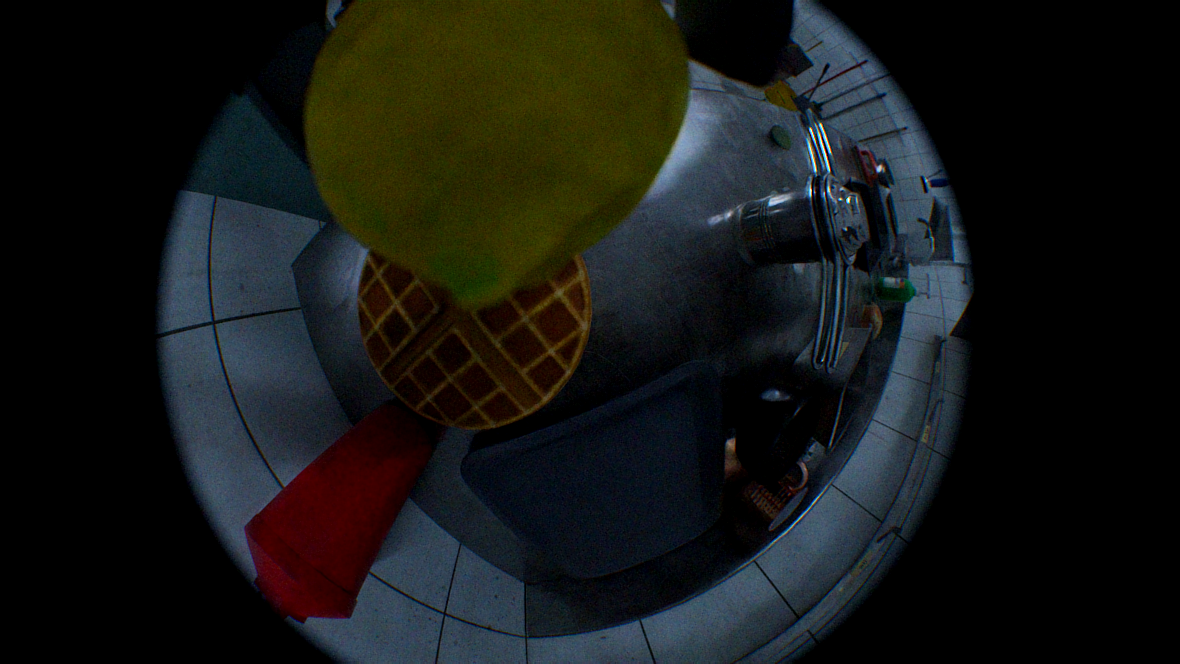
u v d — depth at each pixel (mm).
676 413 204
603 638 116
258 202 105
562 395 191
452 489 196
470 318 139
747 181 180
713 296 193
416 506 205
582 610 174
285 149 133
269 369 94
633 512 223
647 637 98
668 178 173
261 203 113
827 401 152
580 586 224
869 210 206
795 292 208
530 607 192
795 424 185
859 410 191
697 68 886
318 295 151
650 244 180
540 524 211
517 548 222
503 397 148
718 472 209
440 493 196
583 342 146
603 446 200
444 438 187
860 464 120
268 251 105
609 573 230
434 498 197
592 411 174
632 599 173
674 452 212
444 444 188
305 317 151
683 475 221
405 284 130
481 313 139
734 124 168
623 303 185
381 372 135
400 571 109
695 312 193
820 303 102
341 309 158
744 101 162
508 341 143
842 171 199
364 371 169
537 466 197
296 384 125
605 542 230
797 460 156
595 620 149
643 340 191
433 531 199
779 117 169
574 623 150
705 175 176
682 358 198
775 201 127
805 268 206
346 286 156
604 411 176
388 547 122
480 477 182
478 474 181
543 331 144
